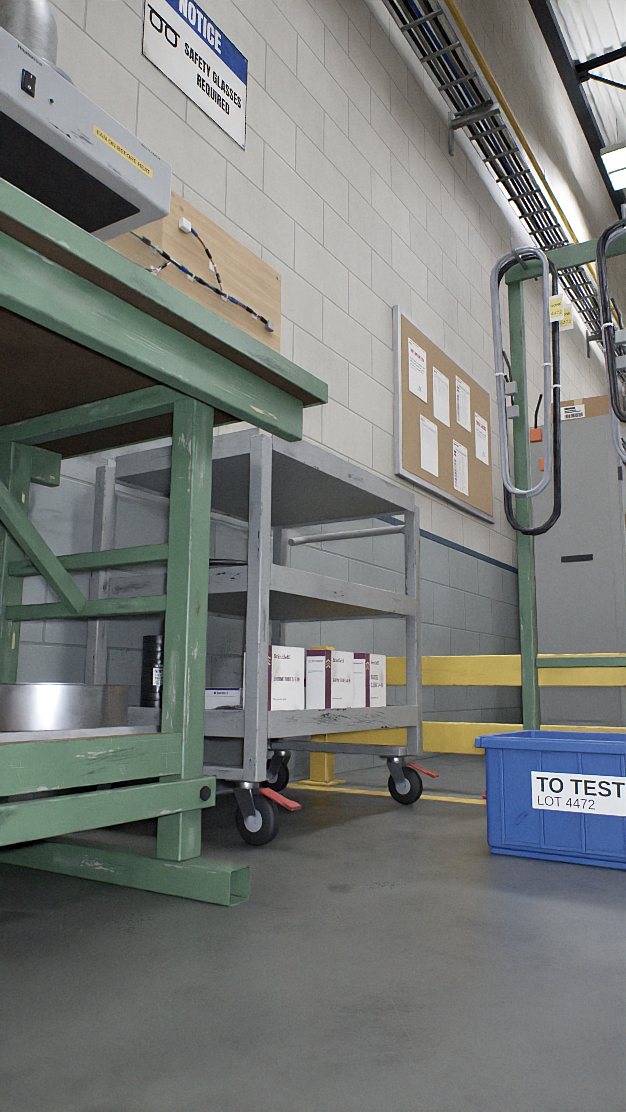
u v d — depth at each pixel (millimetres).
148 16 2310
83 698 1211
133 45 2247
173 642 1250
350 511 2299
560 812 1436
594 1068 650
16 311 940
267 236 2768
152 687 1845
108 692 1250
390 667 2506
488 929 1027
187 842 1199
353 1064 655
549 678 2238
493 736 1527
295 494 2101
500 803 1495
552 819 1443
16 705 1175
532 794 1463
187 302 1118
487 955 927
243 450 1707
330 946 956
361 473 2005
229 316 2512
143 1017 745
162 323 1126
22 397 1428
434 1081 627
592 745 1410
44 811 957
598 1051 680
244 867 1161
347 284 3256
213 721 1645
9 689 1179
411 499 2253
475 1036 709
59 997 791
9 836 913
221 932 1007
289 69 2994
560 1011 765
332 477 1929
